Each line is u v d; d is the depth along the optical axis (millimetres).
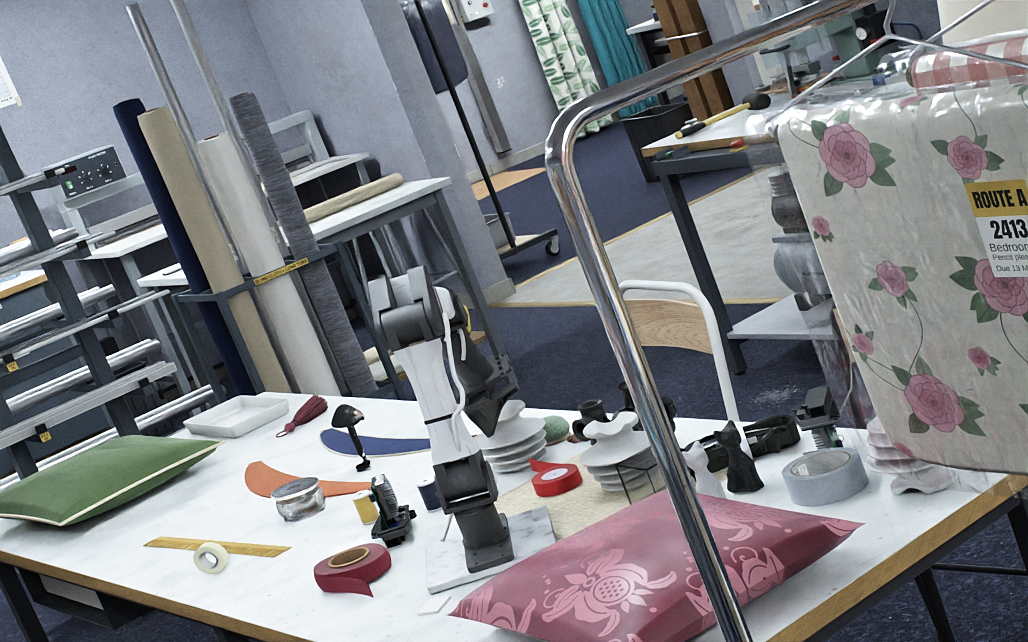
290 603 2743
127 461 3620
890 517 2332
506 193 10983
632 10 12685
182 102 8183
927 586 2918
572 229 1579
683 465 1634
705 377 5830
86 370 5709
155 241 7445
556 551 2341
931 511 2309
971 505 2305
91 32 7940
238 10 8355
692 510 1640
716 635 2152
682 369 6005
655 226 8516
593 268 1585
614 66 12371
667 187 5586
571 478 2840
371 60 7778
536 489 2856
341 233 6128
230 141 5514
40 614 5614
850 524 2218
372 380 5801
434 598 2557
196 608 2872
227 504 3397
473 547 2646
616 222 8927
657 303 3860
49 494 3593
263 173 5616
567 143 1565
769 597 2210
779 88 5724
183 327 6324
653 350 6356
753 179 8885
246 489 3458
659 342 3920
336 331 5733
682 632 2090
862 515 2368
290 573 2883
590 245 1579
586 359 6528
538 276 8230
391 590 2658
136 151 5529
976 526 2361
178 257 5622
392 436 3496
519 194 10783
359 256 7830
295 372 5676
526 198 10551
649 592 2127
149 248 8076
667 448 1625
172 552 3205
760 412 5301
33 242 5386
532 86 12171
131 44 8047
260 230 5556
